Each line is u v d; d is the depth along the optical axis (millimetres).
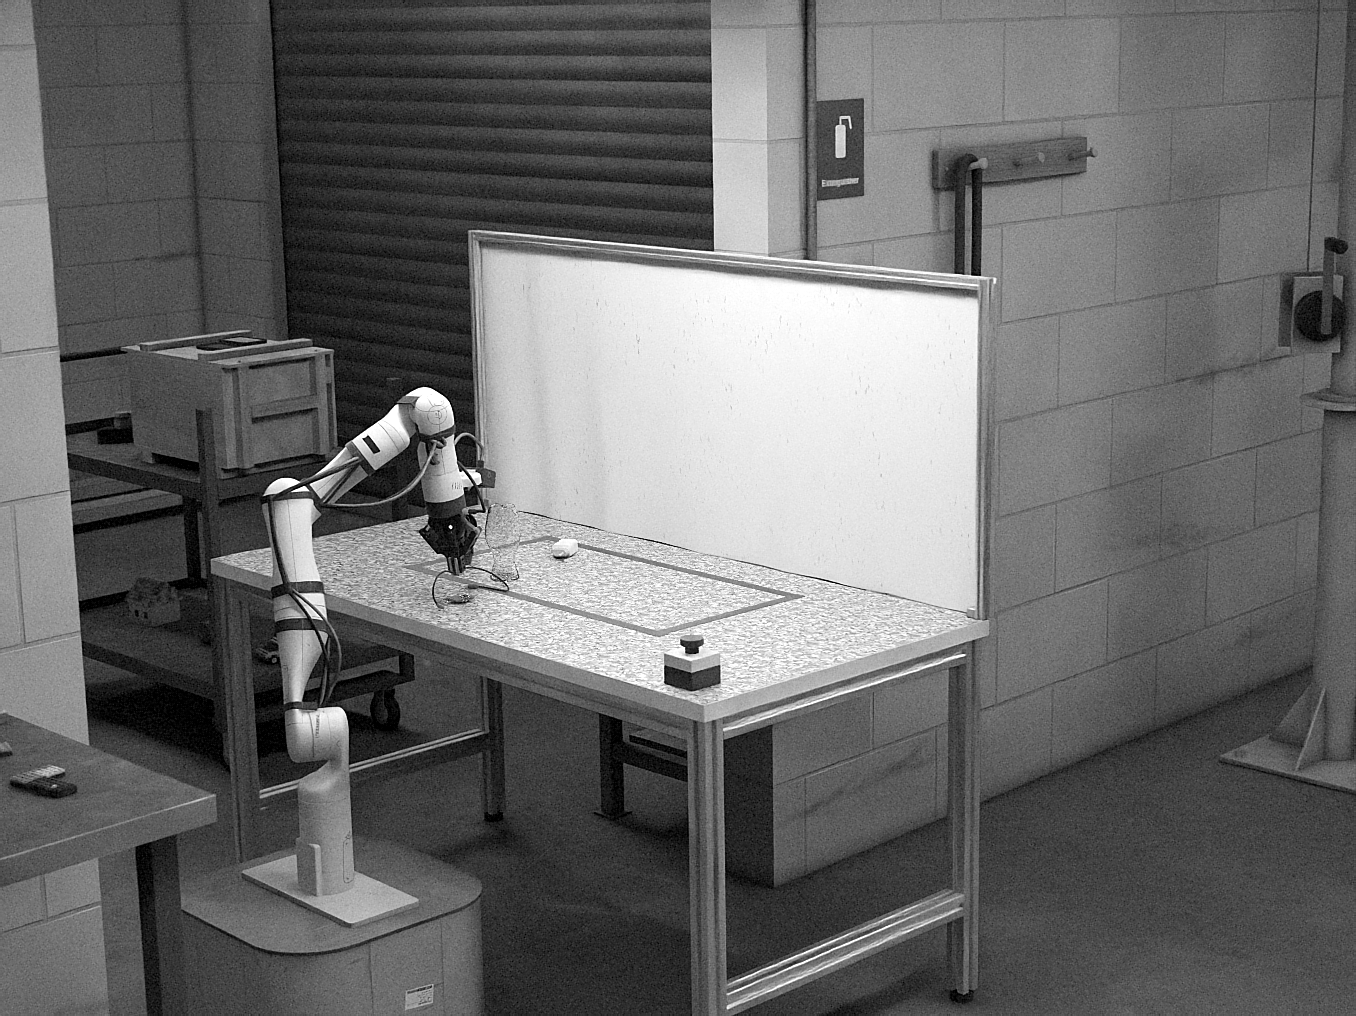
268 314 8965
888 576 4377
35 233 3455
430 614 4291
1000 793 5462
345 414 8617
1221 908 4761
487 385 5177
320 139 8453
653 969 4508
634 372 4805
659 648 4038
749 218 4638
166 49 8994
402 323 8296
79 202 8816
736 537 4657
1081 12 5258
